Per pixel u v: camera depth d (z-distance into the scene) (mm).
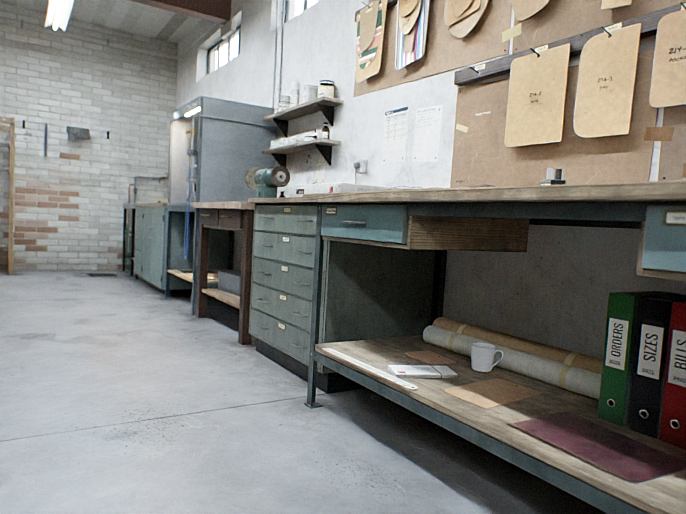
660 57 1659
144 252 5359
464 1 2364
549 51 2006
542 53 2032
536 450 1235
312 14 3740
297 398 2258
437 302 2527
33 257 6196
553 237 2049
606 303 1863
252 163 4115
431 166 2654
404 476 1608
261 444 1778
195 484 1489
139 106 6664
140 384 2324
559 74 1968
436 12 2626
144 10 5787
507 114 2173
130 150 6656
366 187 2454
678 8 1626
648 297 1386
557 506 1482
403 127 2844
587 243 1927
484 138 2348
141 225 5506
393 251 2442
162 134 6846
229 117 3984
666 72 1643
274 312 2727
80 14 6009
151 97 6733
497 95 2287
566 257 2000
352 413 2117
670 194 937
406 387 1635
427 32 2682
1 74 5869
